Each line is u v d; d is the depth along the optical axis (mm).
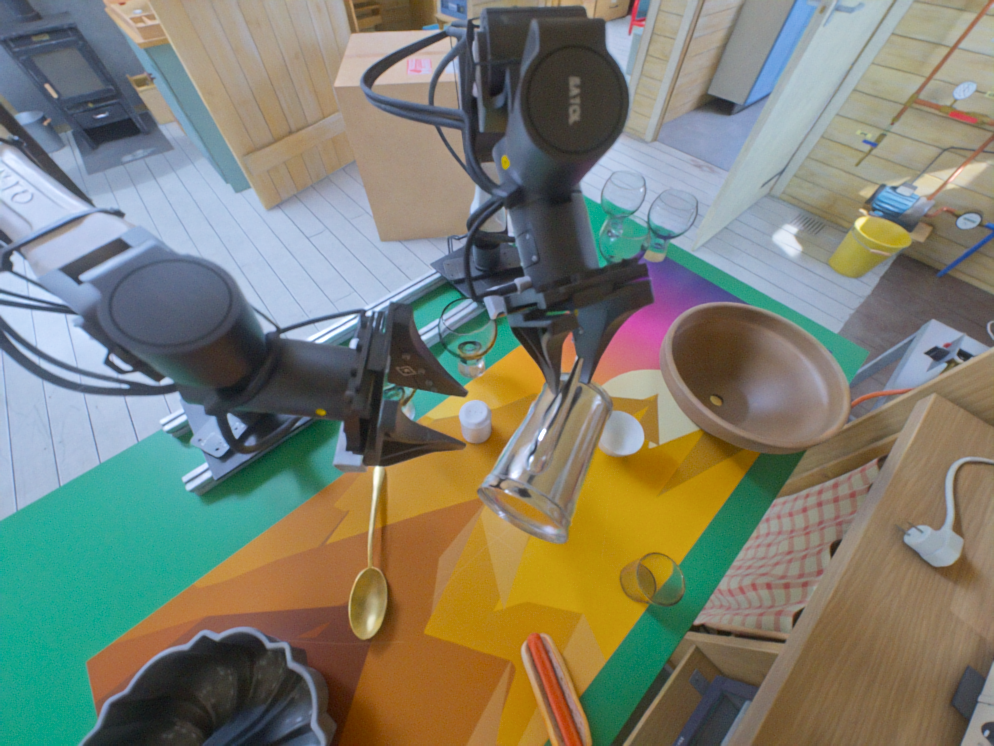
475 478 598
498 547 539
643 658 466
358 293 1872
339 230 2174
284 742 411
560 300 236
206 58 1698
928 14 1578
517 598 503
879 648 441
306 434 642
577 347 336
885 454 715
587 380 335
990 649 439
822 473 892
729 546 541
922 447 590
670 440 636
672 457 619
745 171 1750
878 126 1879
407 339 271
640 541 544
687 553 536
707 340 688
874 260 1831
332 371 245
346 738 422
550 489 288
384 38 1844
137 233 241
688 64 2707
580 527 555
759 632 590
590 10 4465
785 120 1666
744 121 3055
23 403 1500
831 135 2034
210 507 570
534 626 485
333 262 2009
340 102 1521
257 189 2167
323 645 472
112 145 2795
